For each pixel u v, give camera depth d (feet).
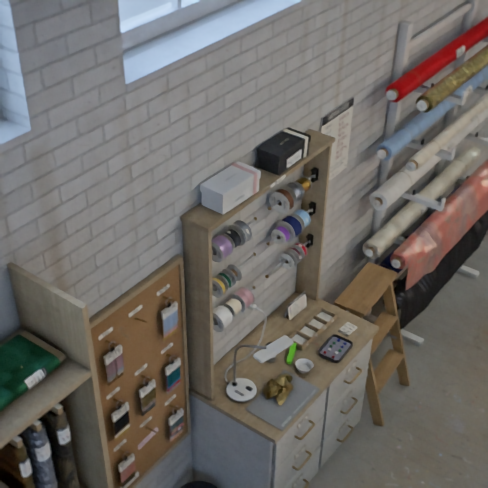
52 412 8.069
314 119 12.254
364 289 14.198
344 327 13.341
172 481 12.968
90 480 9.331
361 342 13.057
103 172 8.673
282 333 13.203
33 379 7.680
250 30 9.920
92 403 8.292
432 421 15.168
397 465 14.316
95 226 8.909
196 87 9.472
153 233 9.882
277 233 12.177
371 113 13.925
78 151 8.226
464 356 16.621
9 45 7.128
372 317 17.380
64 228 8.498
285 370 12.495
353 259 15.896
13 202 7.749
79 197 8.507
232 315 11.596
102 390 10.140
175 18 9.653
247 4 10.481
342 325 13.388
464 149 19.223
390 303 14.947
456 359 16.545
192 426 12.696
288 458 12.250
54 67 7.525
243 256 12.045
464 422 15.161
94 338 9.575
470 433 14.944
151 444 11.755
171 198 9.915
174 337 11.125
